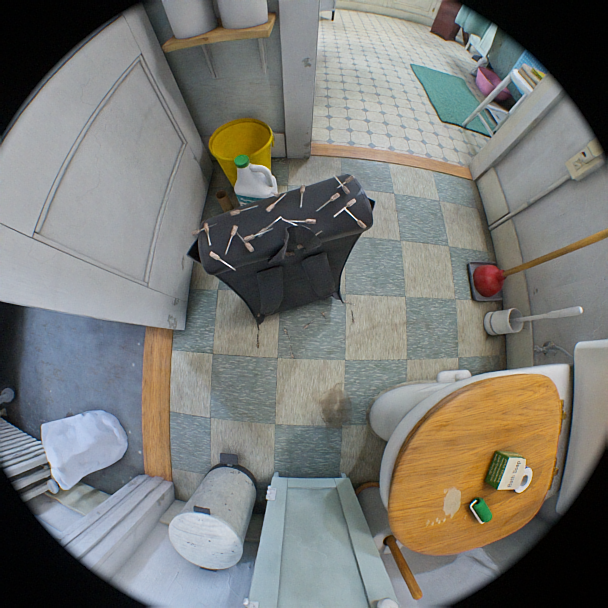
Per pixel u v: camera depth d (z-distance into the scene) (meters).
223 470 0.599
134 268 0.471
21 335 0.717
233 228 0.304
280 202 0.341
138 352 0.719
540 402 0.280
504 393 0.288
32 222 0.199
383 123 0.930
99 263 0.352
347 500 0.476
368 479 0.642
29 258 0.202
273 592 0.209
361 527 0.370
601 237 0.290
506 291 0.738
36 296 0.219
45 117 0.168
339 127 0.916
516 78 0.509
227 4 0.244
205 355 0.721
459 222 0.825
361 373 0.713
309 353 0.725
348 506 0.451
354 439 0.671
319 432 0.677
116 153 0.348
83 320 0.738
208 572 0.348
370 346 0.730
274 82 0.541
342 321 0.745
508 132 0.594
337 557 0.292
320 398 0.698
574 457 0.262
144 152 0.435
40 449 0.516
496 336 0.734
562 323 0.483
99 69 0.220
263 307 0.518
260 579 0.234
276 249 0.324
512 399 0.284
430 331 0.739
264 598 0.196
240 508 0.466
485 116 0.983
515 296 0.689
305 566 0.272
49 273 0.240
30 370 0.687
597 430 0.226
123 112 0.329
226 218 0.342
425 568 0.345
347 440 0.671
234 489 0.521
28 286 0.204
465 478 0.260
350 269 0.779
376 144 0.897
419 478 0.265
